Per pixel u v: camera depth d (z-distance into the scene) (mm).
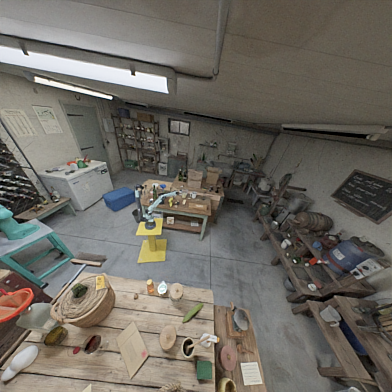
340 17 169
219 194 2580
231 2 176
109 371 681
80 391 622
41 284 1498
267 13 183
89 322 720
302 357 1394
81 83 1434
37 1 244
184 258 2159
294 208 2434
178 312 929
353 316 1288
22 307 572
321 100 518
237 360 831
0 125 1811
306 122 1259
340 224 1947
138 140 4088
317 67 293
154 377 686
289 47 244
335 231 2000
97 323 796
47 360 680
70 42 402
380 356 1066
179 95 1032
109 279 1037
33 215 1916
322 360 1398
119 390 640
